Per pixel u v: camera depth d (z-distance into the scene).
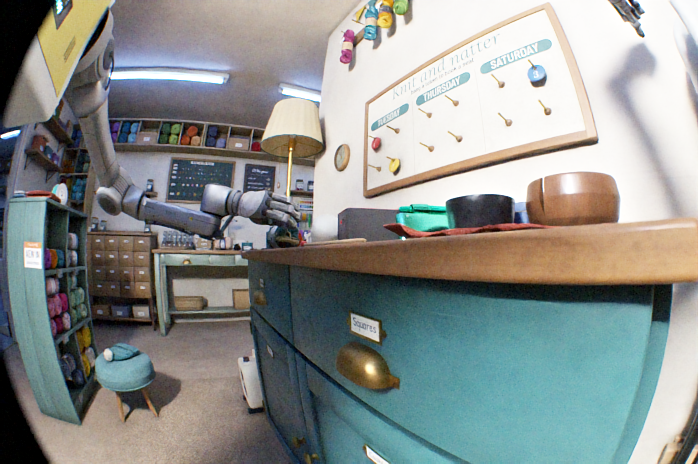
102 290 1.448
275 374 0.663
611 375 0.106
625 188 0.428
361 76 1.223
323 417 0.410
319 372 0.394
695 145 0.284
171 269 2.321
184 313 2.161
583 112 0.468
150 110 1.927
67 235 0.553
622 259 0.095
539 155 0.585
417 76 0.884
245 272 2.921
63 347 0.433
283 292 0.519
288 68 1.980
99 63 0.176
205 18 1.102
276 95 2.389
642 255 0.088
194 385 1.138
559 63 0.498
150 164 2.141
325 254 0.313
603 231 0.103
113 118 1.690
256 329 0.838
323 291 0.367
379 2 0.952
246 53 1.642
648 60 0.331
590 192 0.310
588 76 0.462
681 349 0.300
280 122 1.237
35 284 0.264
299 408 0.490
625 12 0.242
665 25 0.257
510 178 0.649
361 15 1.291
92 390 0.548
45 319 0.288
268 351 0.703
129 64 1.113
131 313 1.792
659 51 0.299
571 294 0.132
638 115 0.384
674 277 0.074
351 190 1.233
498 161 0.670
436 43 0.836
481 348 0.177
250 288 0.848
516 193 0.637
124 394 0.725
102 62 0.184
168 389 0.987
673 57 0.274
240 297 2.617
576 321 0.128
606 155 0.457
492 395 0.166
